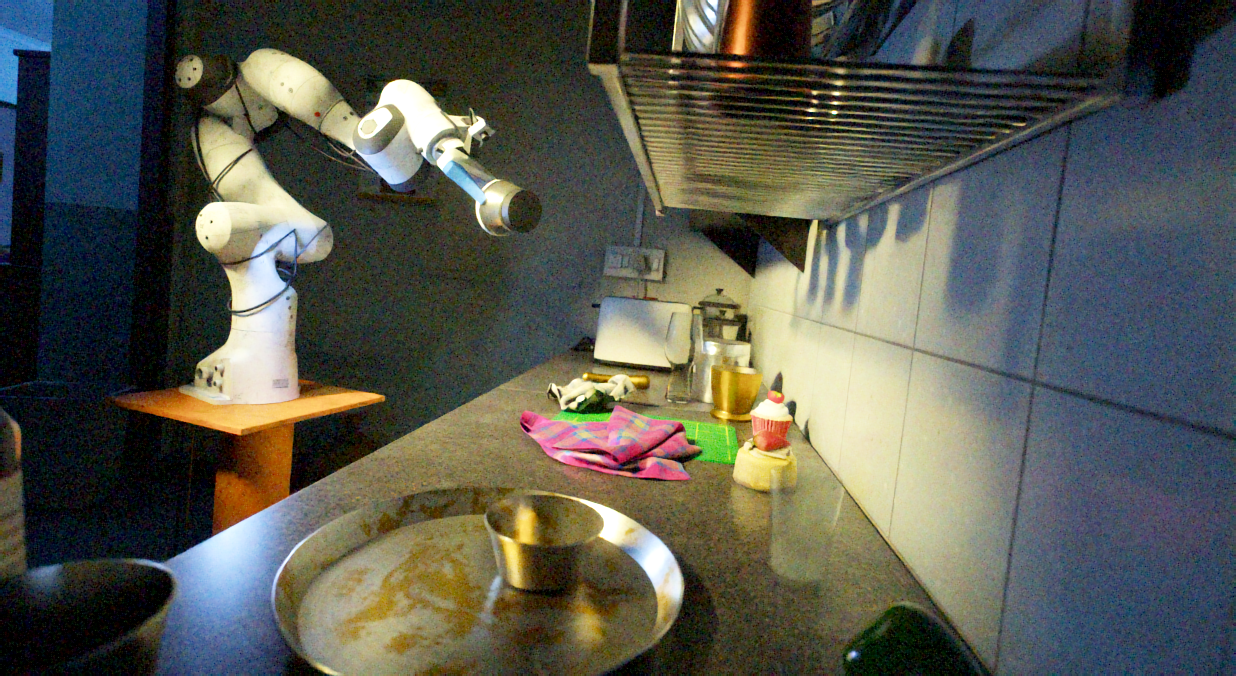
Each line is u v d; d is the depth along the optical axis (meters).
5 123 7.550
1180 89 0.280
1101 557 0.298
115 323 2.461
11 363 2.650
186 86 1.092
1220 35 0.261
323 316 2.354
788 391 1.186
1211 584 0.238
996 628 0.381
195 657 0.323
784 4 0.381
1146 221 0.291
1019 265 0.398
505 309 2.267
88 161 2.443
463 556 0.459
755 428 0.949
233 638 0.341
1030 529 0.356
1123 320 0.299
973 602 0.411
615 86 0.376
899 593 0.473
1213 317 0.250
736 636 0.392
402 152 1.083
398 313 2.317
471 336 2.287
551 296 2.244
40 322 2.500
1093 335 0.320
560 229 2.230
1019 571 0.363
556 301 2.243
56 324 2.492
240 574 0.407
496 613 0.388
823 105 0.398
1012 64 0.436
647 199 2.188
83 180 2.449
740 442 0.902
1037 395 0.363
